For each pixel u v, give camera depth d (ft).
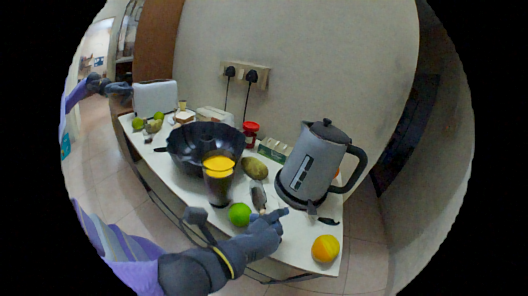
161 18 1.567
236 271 0.352
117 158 3.328
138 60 1.642
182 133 1.372
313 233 0.875
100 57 6.591
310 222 0.971
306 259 0.669
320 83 1.523
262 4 1.377
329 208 1.132
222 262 0.359
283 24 1.409
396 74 1.062
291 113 1.816
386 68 1.101
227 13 1.605
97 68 6.910
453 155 1.206
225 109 2.082
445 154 1.620
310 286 1.705
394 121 1.252
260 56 1.697
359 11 0.959
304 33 1.363
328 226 0.943
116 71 2.722
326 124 1.014
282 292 1.578
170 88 1.976
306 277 0.745
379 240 2.735
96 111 5.131
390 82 1.135
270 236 0.561
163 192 1.859
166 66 2.307
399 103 1.153
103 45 6.073
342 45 1.242
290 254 0.701
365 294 1.020
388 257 1.989
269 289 1.637
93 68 6.168
